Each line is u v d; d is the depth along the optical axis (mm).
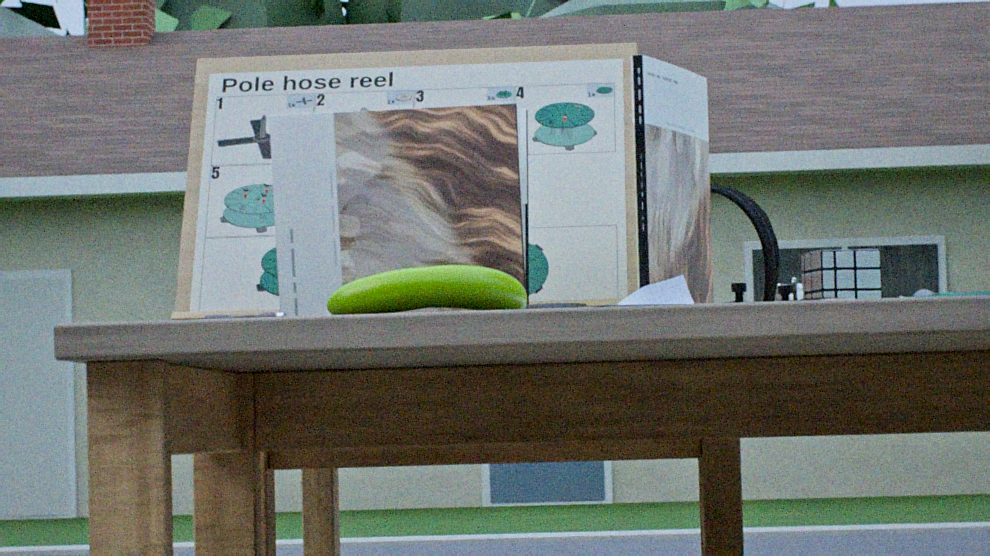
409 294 2374
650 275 2527
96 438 2374
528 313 2316
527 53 2905
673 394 2858
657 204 2552
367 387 2878
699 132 2682
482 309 2404
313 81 2902
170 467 2400
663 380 2859
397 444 2873
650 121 2545
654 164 2549
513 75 2889
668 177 2582
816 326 2300
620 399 2861
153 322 2336
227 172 2844
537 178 2813
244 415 2883
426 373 2875
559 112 2858
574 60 2895
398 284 2375
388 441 2874
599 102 2861
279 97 2894
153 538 2367
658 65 2571
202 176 2843
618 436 2859
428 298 2377
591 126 2845
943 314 2294
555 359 2742
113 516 2370
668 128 2588
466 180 2597
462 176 2597
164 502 2369
